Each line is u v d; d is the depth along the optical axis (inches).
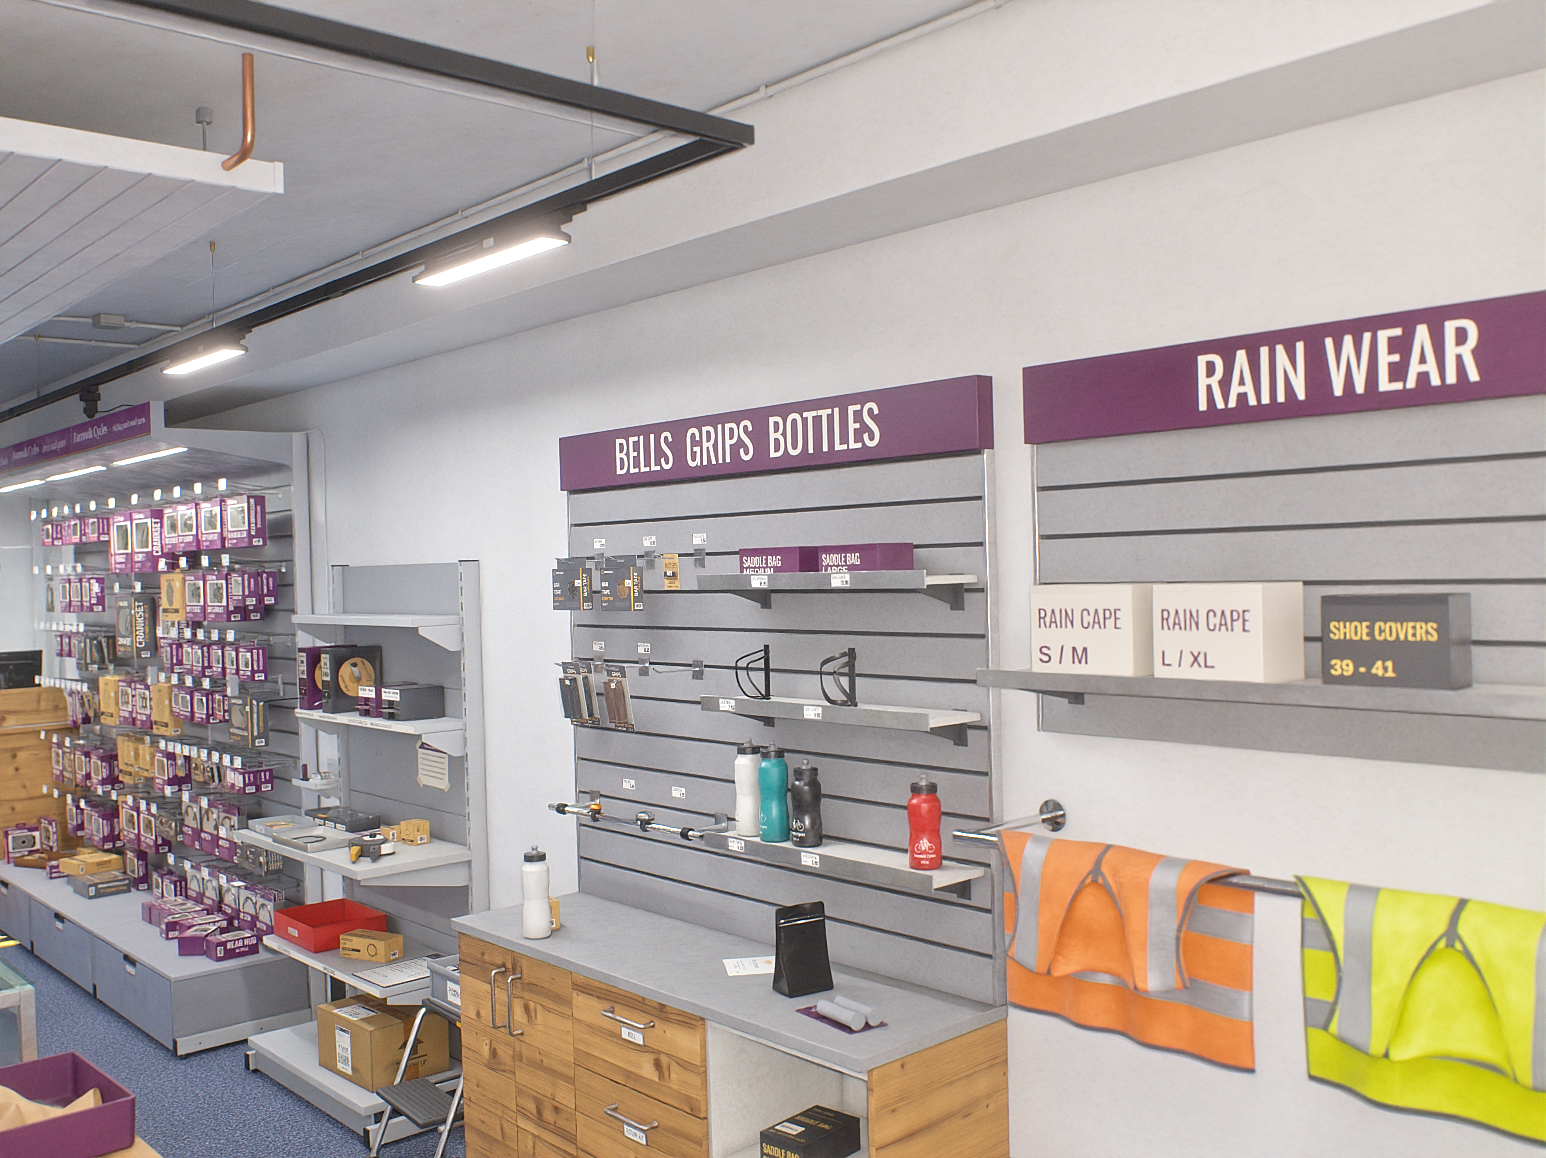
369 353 186.36
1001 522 118.64
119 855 289.62
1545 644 86.14
